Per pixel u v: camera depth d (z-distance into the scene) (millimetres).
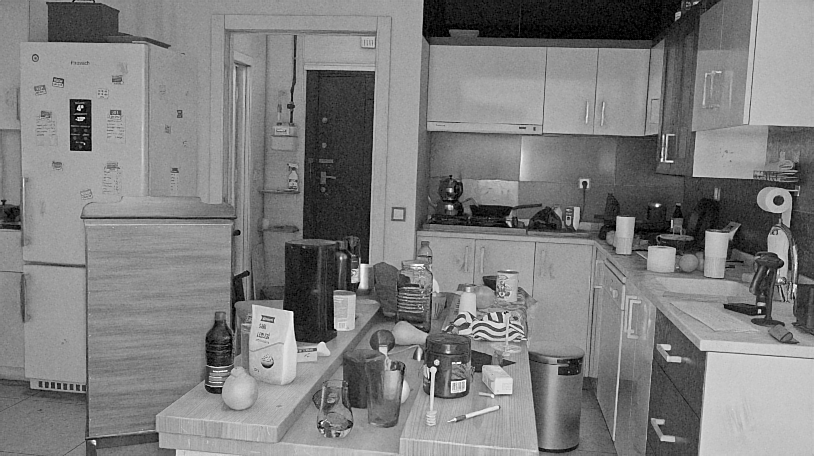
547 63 4313
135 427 2475
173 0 4211
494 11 4638
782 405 1822
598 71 4276
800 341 1853
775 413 1827
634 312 2865
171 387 2508
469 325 2052
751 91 2475
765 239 3104
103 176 3620
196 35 4211
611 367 3342
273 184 6466
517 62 4337
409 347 1891
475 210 4502
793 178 2739
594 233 4454
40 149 3656
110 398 2432
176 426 1337
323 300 1877
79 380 3746
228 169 4316
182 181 4025
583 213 4680
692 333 1918
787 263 2588
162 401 2501
